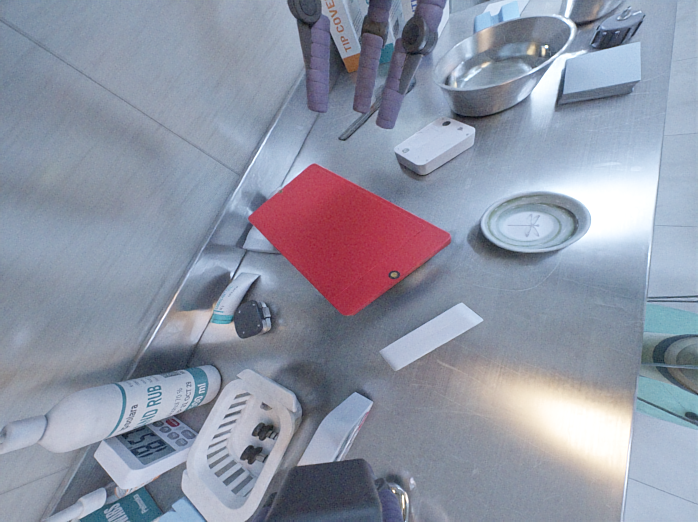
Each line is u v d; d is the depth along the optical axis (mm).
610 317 193
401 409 226
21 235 207
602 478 164
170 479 296
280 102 399
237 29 314
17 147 194
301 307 314
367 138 386
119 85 235
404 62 116
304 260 227
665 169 908
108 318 273
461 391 213
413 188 314
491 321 224
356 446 229
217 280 365
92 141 228
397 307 264
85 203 235
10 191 196
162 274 310
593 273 207
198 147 309
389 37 399
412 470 206
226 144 339
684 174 879
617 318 191
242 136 357
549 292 215
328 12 381
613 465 164
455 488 191
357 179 360
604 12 289
